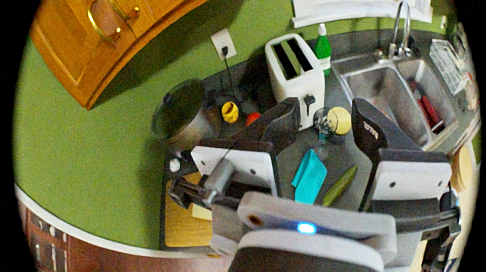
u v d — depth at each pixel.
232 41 0.622
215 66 0.705
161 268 1.406
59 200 0.186
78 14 0.130
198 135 0.581
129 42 0.238
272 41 0.550
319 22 0.523
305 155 0.529
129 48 0.264
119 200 0.439
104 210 0.360
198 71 0.710
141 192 0.562
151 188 0.627
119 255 1.641
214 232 0.065
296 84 0.431
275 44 0.538
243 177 0.070
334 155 0.497
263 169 0.062
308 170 0.495
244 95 0.744
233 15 0.535
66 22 0.117
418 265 0.541
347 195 0.429
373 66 0.570
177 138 0.547
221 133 0.695
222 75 0.724
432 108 0.439
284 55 0.536
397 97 0.549
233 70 0.711
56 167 0.196
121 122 0.519
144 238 0.504
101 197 0.361
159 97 0.780
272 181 0.067
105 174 0.401
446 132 0.277
